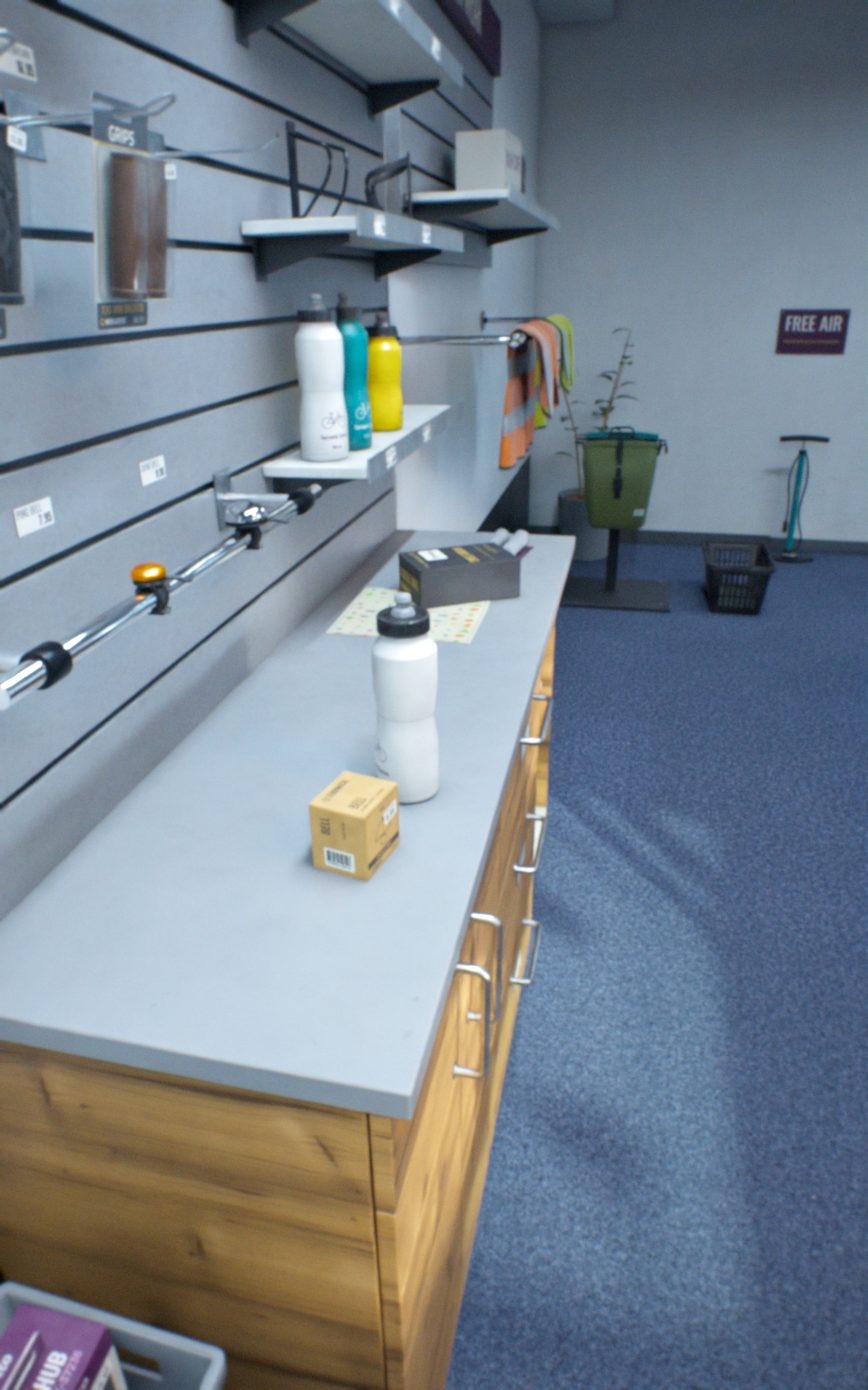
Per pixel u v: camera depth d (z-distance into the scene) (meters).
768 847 2.359
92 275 0.899
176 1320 0.875
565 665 3.511
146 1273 0.850
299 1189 0.737
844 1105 1.611
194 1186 0.770
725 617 3.972
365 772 1.088
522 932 1.709
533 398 2.608
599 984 1.913
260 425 1.337
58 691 0.902
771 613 4.008
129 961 0.788
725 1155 1.525
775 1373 1.209
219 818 1.000
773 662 3.496
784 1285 1.319
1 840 0.832
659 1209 1.438
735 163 4.250
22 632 0.840
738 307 4.505
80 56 0.848
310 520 1.579
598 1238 1.396
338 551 1.745
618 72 4.207
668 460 4.896
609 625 3.907
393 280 2.088
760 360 4.582
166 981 0.764
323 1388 0.863
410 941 0.806
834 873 2.248
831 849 2.343
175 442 1.093
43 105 0.803
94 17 0.863
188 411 1.144
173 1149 0.755
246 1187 0.753
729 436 4.771
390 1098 0.658
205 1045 0.698
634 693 3.260
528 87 3.952
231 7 1.161
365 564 1.897
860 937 2.026
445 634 1.507
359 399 1.422
